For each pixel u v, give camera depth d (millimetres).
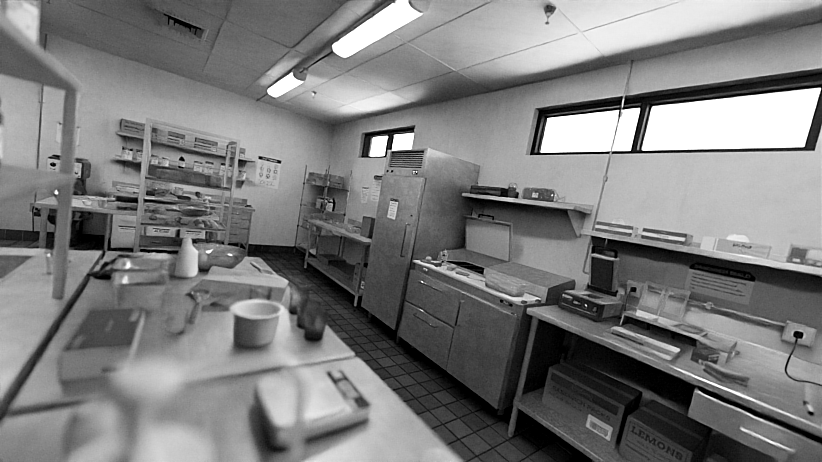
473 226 3344
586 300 2129
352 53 2977
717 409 1397
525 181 3105
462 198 3457
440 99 4072
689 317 2085
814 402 1398
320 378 833
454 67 3104
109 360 771
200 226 2994
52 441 580
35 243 4210
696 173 2115
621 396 1951
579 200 2691
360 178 5697
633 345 1709
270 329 1048
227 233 3034
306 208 6758
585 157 2680
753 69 1945
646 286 2218
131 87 4830
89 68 4538
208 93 5404
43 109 4354
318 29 2840
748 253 1736
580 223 2640
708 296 2022
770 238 1837
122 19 3377
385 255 3458
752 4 1723
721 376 1439
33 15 869
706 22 1915
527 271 2763
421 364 2988
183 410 708
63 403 673
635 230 2196
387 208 3500
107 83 4672
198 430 661
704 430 1792
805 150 1811
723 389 1382
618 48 2328
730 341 1846
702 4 1785
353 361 1046
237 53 3749
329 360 1042
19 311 986
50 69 790
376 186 5245
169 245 2940
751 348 1831
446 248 3451
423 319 2856
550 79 2985
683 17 1908
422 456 699
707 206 2059
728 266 1962
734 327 1922
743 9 1768
